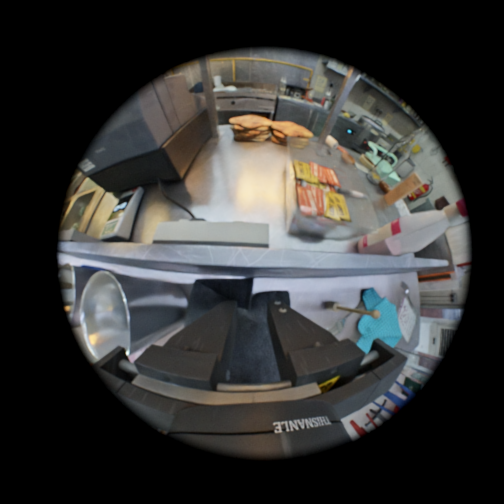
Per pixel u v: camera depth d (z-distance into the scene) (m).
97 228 0.185
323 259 0.100
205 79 0.130
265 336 0.142
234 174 0.271
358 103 0.798
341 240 0.250
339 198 0.217
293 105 0.779
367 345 0.181
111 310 0.088
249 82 0.748
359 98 0.726
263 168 0.287
